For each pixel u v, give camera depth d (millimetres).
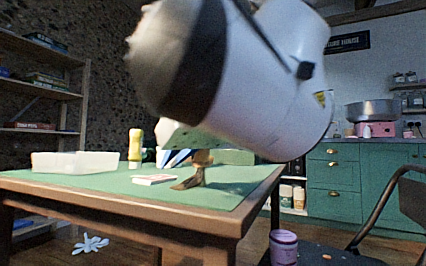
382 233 1803
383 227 1750
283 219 2146
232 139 158
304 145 161
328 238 1741
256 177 562
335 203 1915
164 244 330
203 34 107
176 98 119
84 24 2153
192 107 126
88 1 2205
